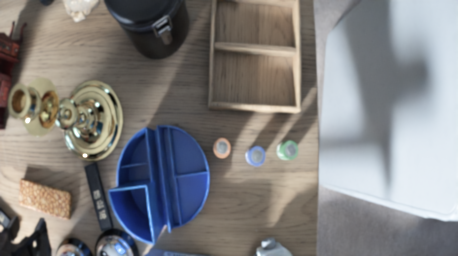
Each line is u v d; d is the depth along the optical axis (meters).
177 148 0.547
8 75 0.522
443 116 0.541
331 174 1.147
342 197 1.339
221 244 0.554
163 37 0.439
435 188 0.545
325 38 1.360
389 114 0.770
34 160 0.532
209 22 0.567
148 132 0.490
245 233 0.558
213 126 0.561
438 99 0.561
